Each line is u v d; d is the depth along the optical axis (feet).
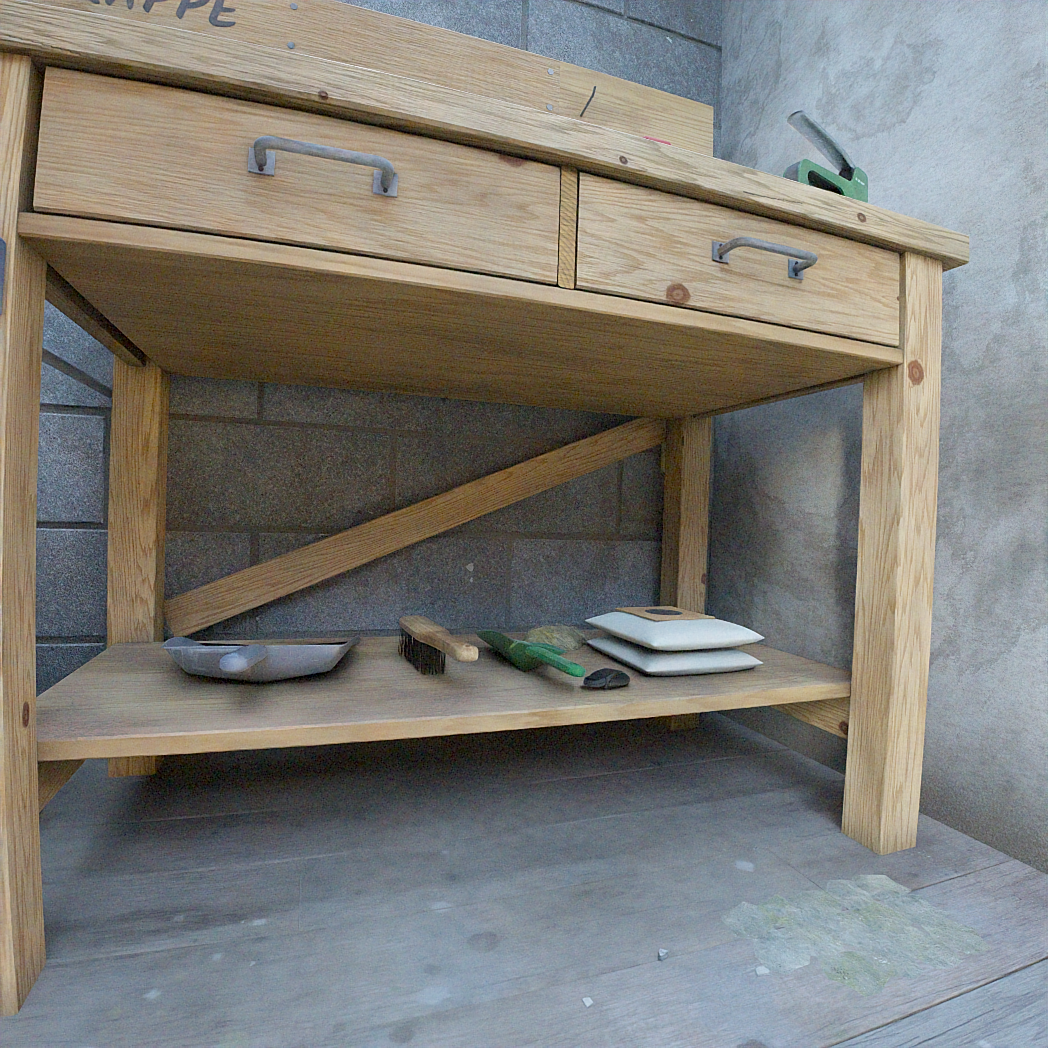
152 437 3.142
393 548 3.798
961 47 2.840
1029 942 2.007
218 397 3.611
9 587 1.597
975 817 2.741
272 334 2.490
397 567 3.987
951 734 2.879
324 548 3.664
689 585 4.234
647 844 2.697
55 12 1.502
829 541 3.653
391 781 3.254
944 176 2.954
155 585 3.178
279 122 1.750
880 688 2.654
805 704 3.134
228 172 1.710
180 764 3.333
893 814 2.625
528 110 1.942
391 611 3.982
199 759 3.417
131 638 3.132
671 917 2.182
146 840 2.540
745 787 3.315
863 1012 1.723
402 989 1.793
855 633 2.795
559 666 2.481
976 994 1.777
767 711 4.112
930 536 2.646
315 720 2.091
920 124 3.074
